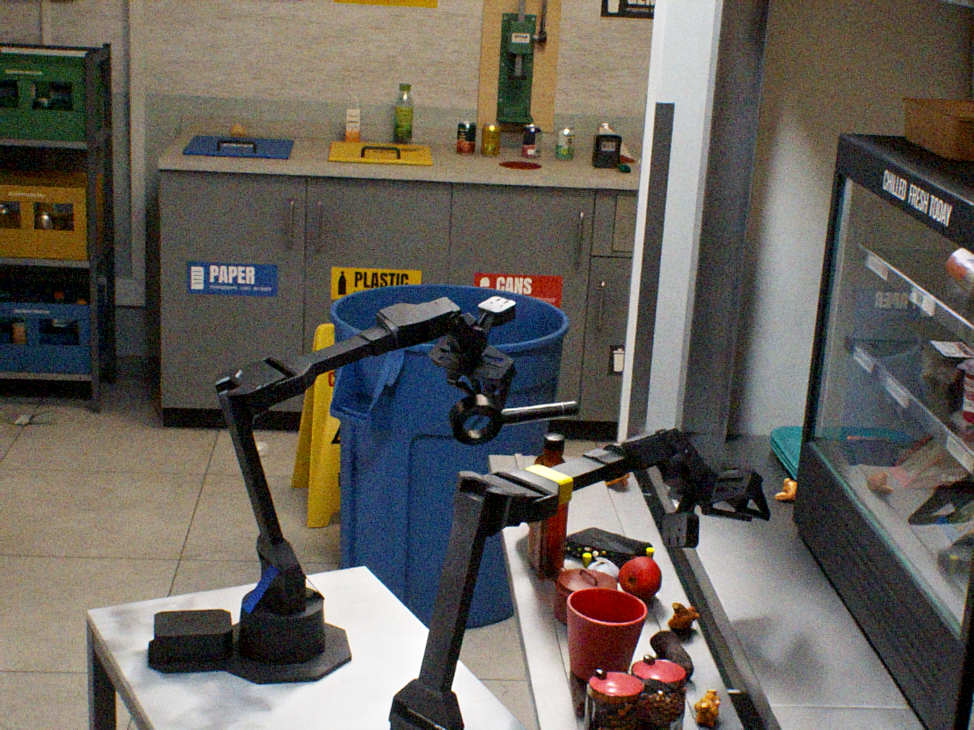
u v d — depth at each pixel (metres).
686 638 2.142
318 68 5.531
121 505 4.643
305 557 4.358
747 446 2.765
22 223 5.230
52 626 3.872
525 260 5.175
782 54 2.631
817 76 2.646
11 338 5.435
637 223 2.790
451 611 1.839
